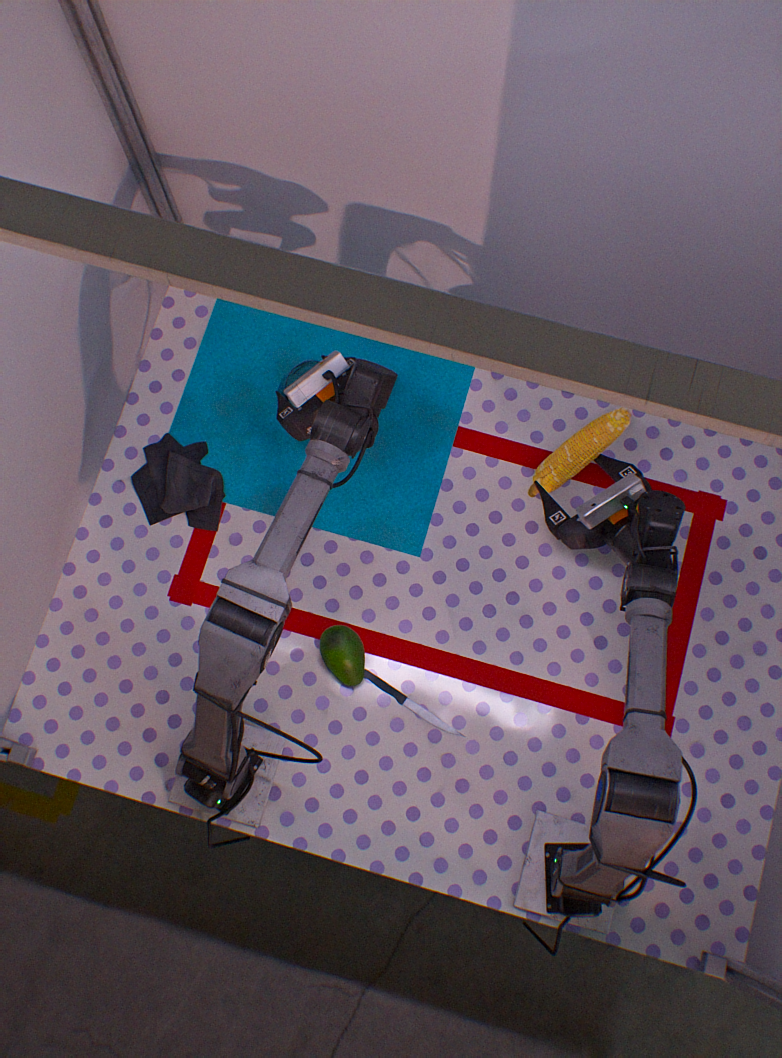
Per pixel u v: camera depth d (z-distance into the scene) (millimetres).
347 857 1583
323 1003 2200
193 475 1696
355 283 655
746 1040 2179
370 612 1671
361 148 1368
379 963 2218
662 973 2210
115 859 2270
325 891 2252
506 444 1736
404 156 1357
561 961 2217
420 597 1677
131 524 1708
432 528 1703
